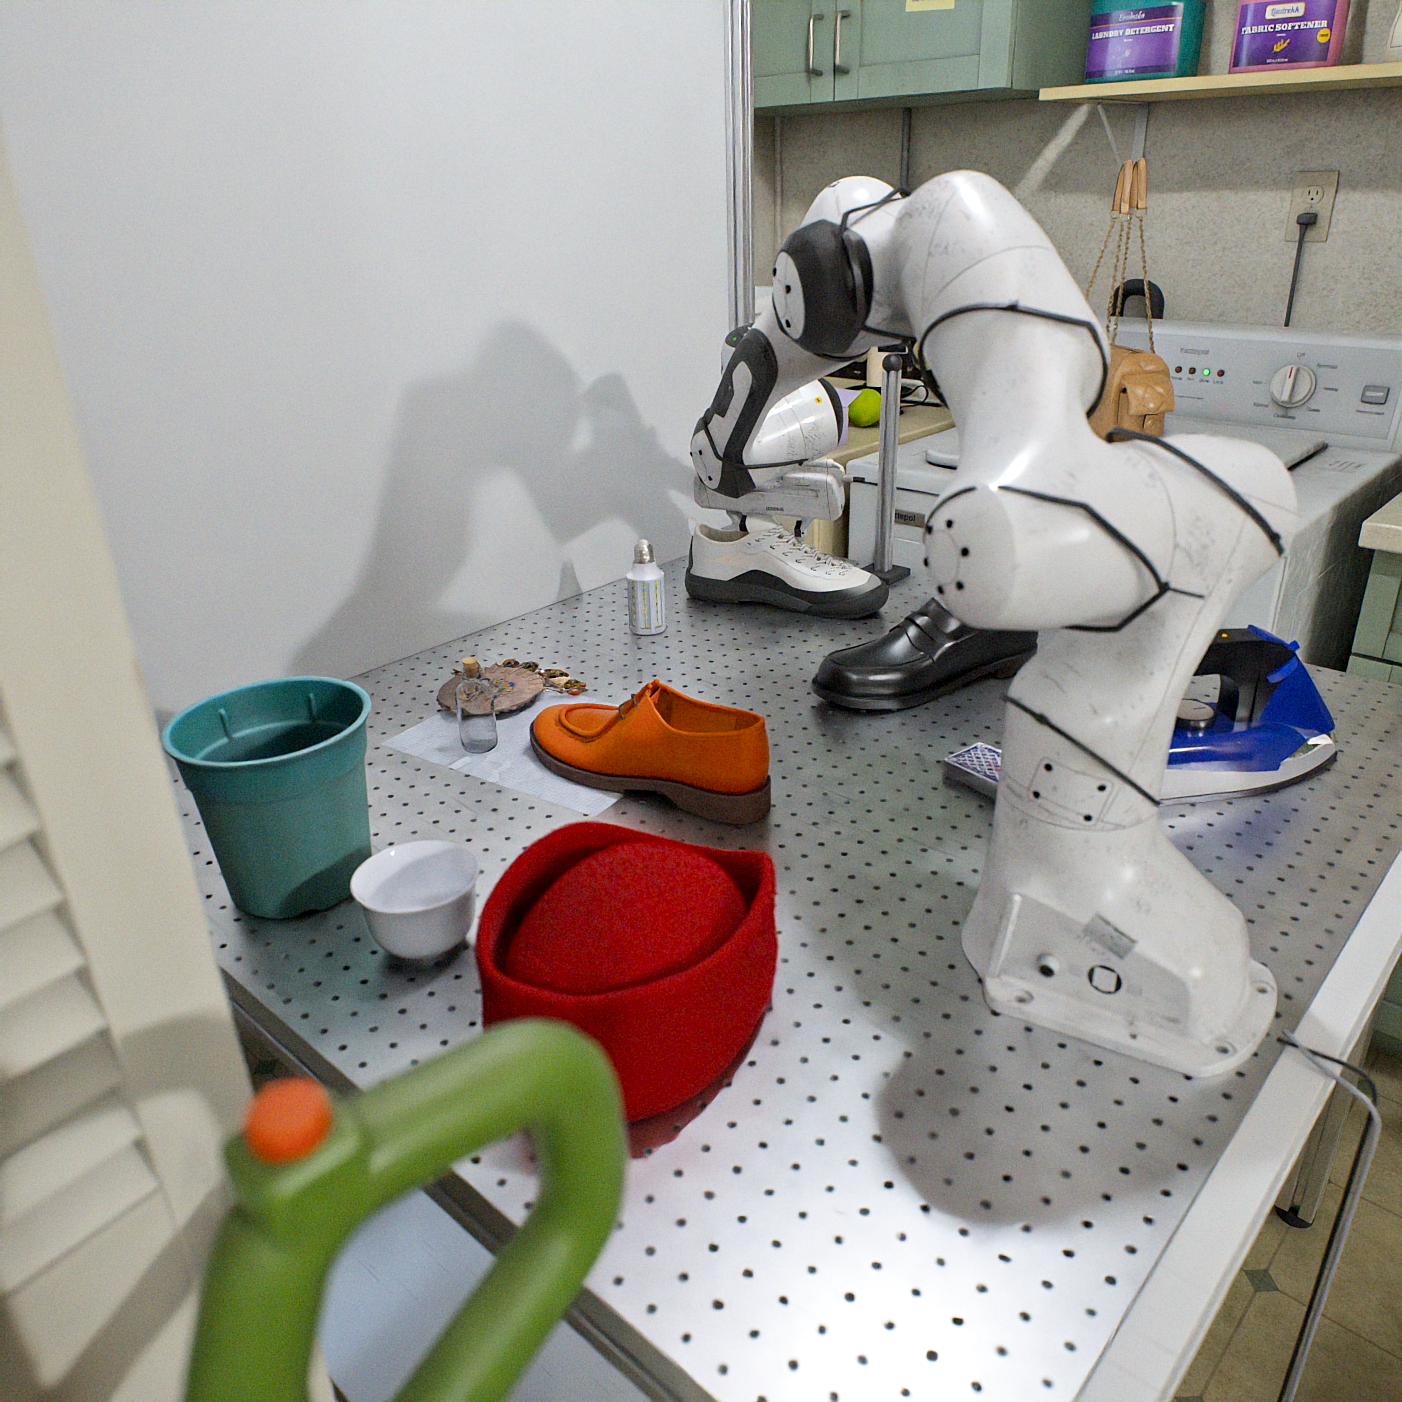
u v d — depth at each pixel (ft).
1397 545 4.806
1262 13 5.616
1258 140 6.399
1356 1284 4.747
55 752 1.231
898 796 3.521
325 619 4.351
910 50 6.593
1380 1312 4.626
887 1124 2.306
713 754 3.325
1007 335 2.357
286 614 4.220
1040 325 2.342
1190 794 3.427
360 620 4.471
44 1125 1.330
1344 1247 4.913
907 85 6.651
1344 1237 2.484
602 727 3.605
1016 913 2.571
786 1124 2.338
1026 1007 2.568
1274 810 3.375
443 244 4.294
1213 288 6.826
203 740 3.087
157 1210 1.486
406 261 4.197
